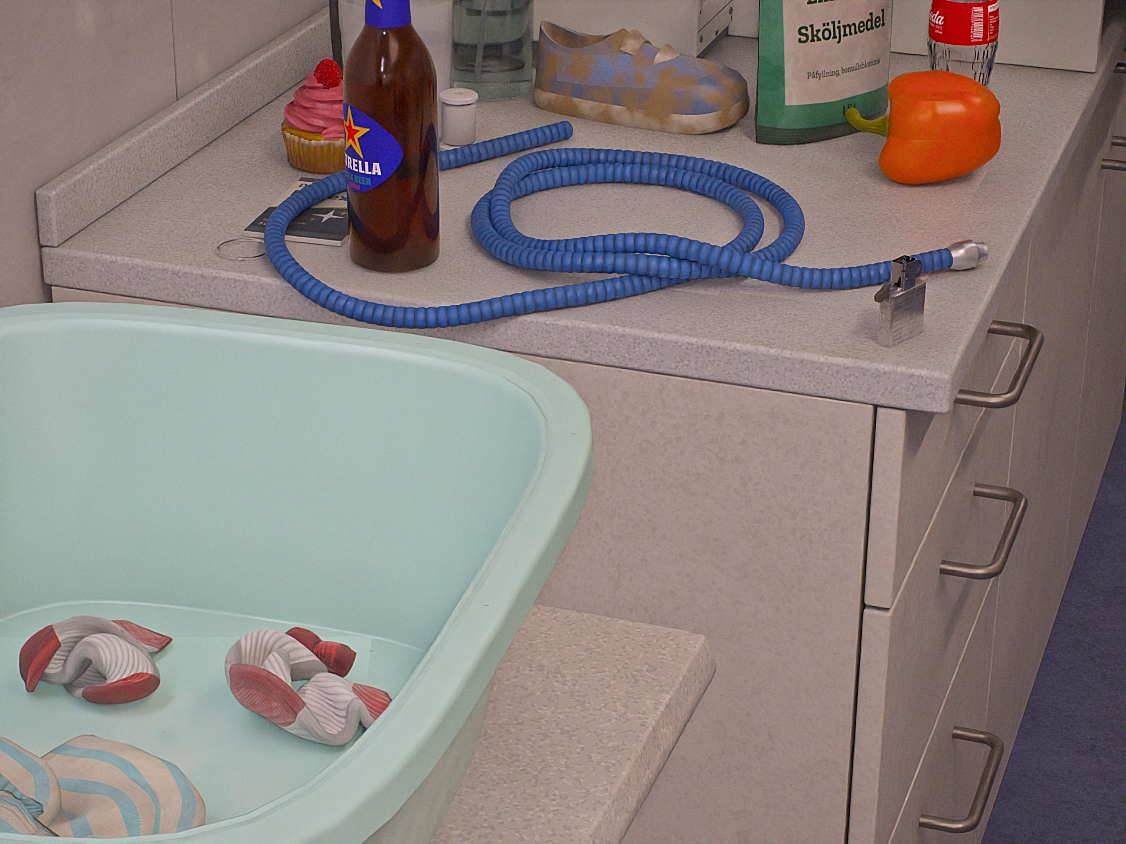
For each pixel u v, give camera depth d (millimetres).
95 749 870
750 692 1606
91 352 984
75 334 983
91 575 1001
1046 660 2733
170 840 661
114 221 1690
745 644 1593
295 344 966
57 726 919
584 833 866
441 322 1539
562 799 885
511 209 1717
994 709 2185
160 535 995
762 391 1515
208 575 994
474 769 902
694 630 1601
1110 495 3099
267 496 981
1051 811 2468
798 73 1820
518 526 825
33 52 1608
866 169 1798
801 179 1778
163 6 1769
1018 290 1919
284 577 986
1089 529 3016
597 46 1877
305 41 1972
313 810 674
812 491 1532
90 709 929
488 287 1587
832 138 1857
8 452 983
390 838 776
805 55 1817
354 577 978
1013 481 2071
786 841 1644
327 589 982
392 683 948
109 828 825
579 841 861
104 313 987
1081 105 1939
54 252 1645
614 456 1568
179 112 1783
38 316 984
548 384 928
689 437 1545
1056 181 1831
